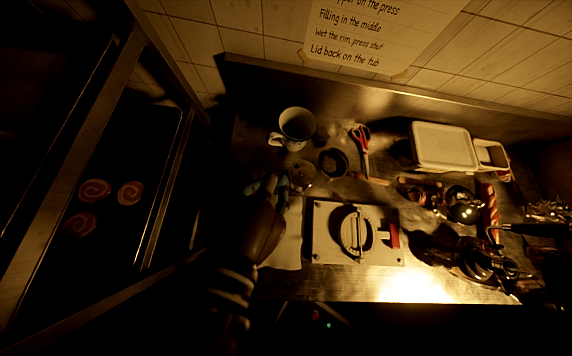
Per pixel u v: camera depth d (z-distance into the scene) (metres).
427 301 0.411
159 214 0.357
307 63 0.373
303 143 0.395
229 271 0.113
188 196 0.565
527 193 0.559
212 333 0.089
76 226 0.336
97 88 0.228
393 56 0.342
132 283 0.281
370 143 0.525
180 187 0.570
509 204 0.535
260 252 0.140
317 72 0.380
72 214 0.347
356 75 0.394
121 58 0.241
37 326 0.172
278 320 0.802
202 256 0.121
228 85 0.456
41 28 0.241
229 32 0.321
